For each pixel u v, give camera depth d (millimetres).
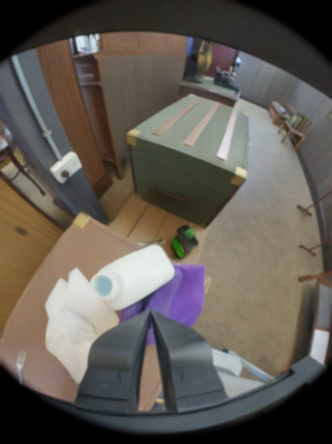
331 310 600
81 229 369
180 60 1097
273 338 687
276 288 887
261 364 592
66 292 269
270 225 1192
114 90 685
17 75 183
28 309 237
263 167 1681
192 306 275
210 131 569
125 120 934
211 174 479
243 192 1374
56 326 214
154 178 638
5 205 409
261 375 335
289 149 2212
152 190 723
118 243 362
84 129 684
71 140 642
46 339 206
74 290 280
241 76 3252
